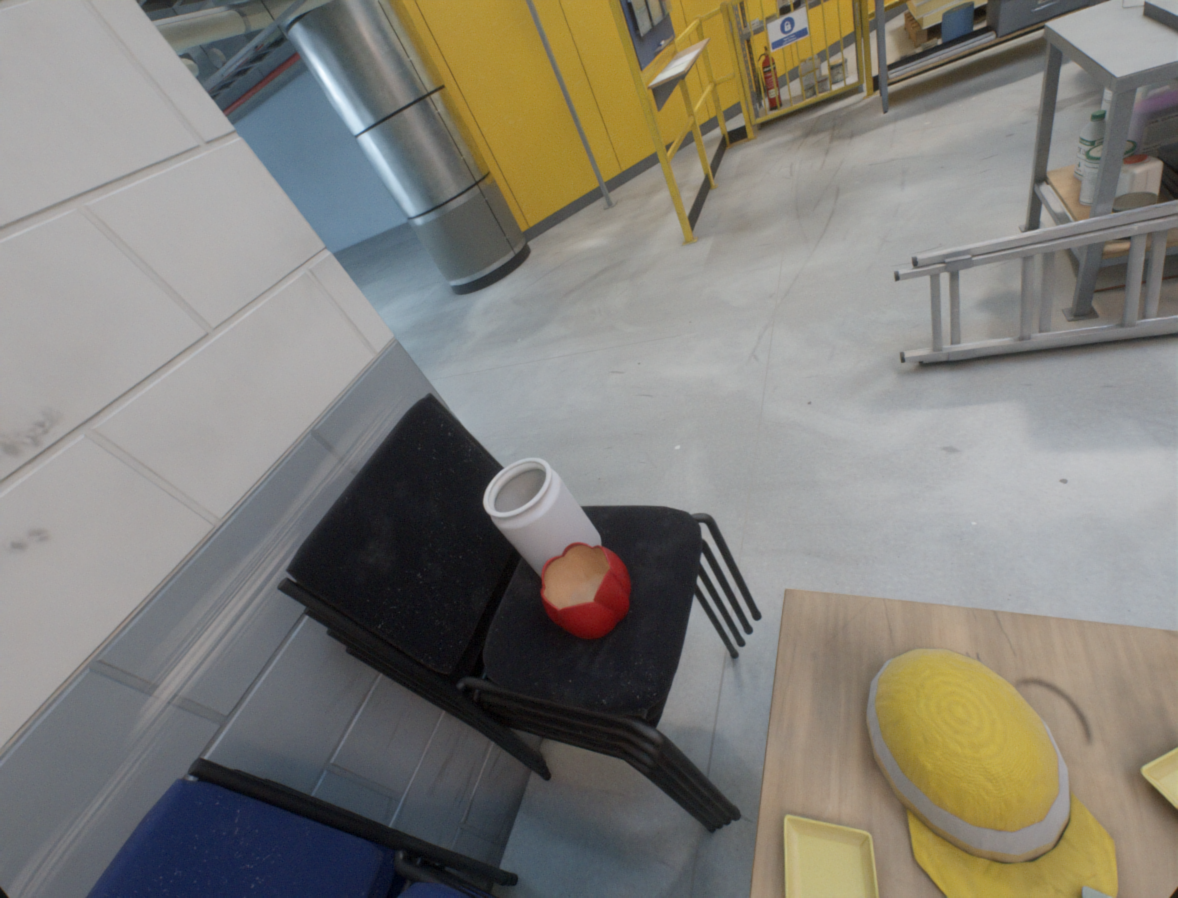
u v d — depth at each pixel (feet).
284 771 2.888
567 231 16.827
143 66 2.578
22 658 2.070
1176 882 1.403
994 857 1.583
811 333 7.733
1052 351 5.723
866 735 1.968
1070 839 1.553
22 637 2.075
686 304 9.973
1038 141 6.646
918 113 12.026
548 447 8.419
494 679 2.914
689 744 4.369
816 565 5.061
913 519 4.985
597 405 8.714
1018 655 1.955
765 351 7.881
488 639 3.096
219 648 2.659
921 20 15.262
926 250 8.042
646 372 8.825
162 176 2.605
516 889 4.128
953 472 5.165
